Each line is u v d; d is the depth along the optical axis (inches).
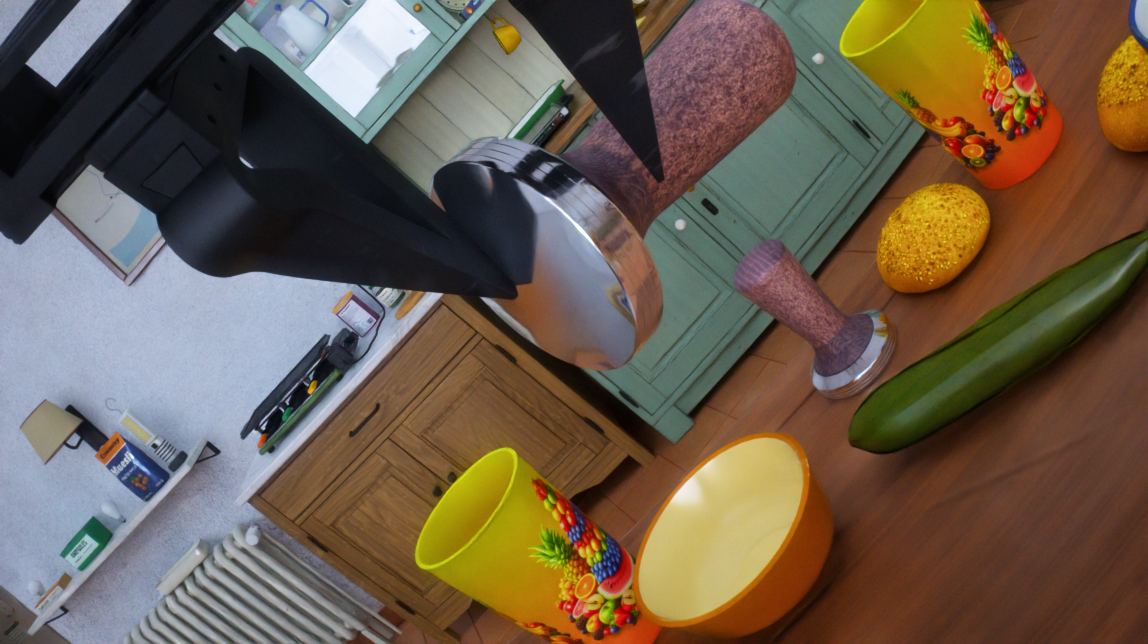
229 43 112.61
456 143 112.48
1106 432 10.68
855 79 95.71
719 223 95.19
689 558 15.96
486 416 96.28
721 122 7.93
